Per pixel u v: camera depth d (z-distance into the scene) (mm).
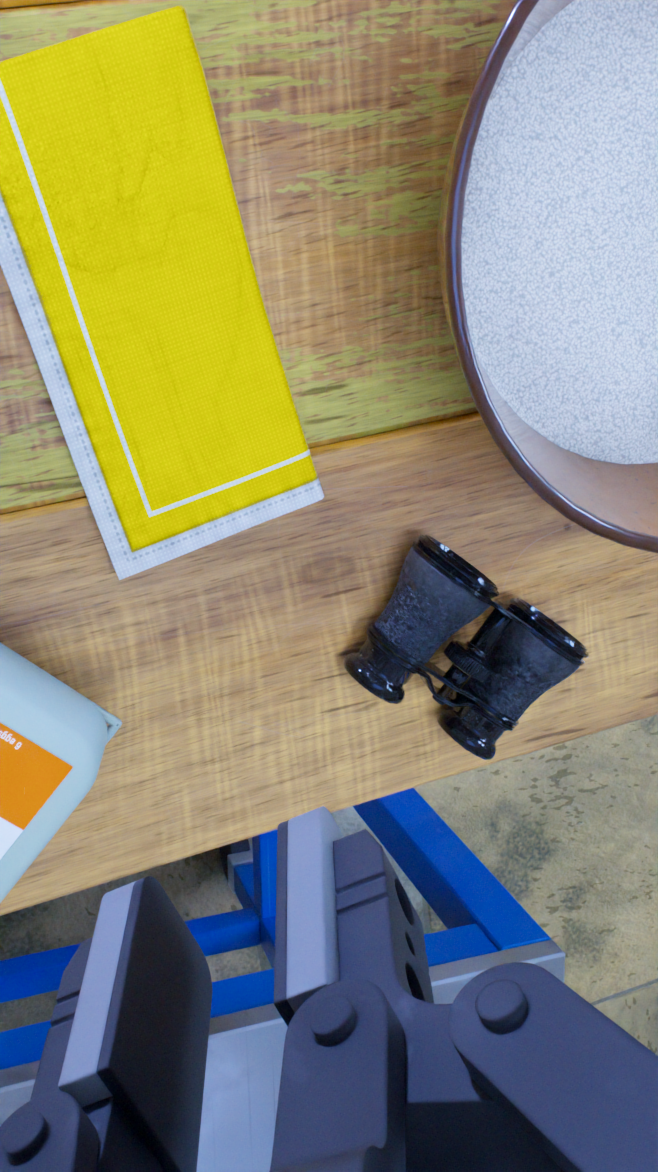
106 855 559
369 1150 105
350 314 522
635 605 618
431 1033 125
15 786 459
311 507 543
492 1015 115
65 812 471
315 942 139
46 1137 130
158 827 564
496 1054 113
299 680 566
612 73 461
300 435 523
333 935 143
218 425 510
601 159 469
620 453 512
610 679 627
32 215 459
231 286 493
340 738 583
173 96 464
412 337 535
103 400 491
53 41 454
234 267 491
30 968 1200
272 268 505
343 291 518
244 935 1268
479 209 459
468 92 511
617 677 628
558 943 1689
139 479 506
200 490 517
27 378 485
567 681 618
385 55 495
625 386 501
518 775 1583
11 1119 135
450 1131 119
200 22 469
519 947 686
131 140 464
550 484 447
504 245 470
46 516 504
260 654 556
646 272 488
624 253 481
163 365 494
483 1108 116
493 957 678
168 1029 156
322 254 510
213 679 551
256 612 549
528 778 1590
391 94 501
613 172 470
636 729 1626
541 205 468
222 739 562
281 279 507
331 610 561
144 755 551
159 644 537
